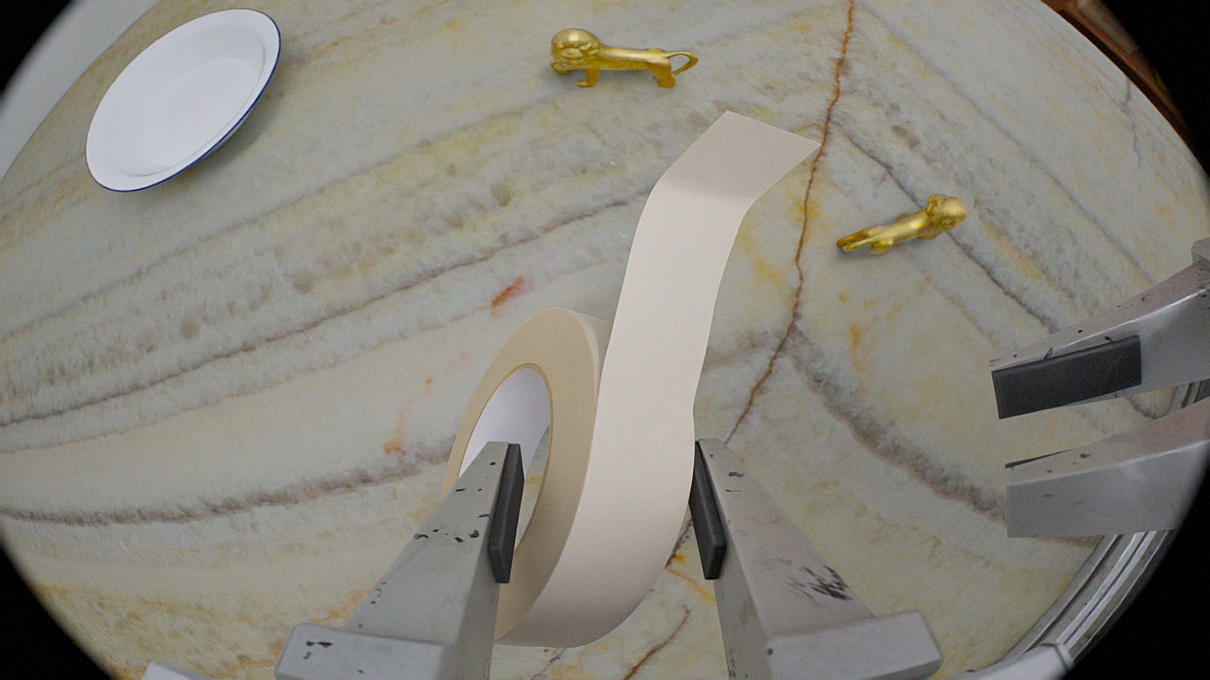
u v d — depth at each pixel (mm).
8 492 287
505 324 309
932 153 325
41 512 286
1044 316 312
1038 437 301
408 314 310
